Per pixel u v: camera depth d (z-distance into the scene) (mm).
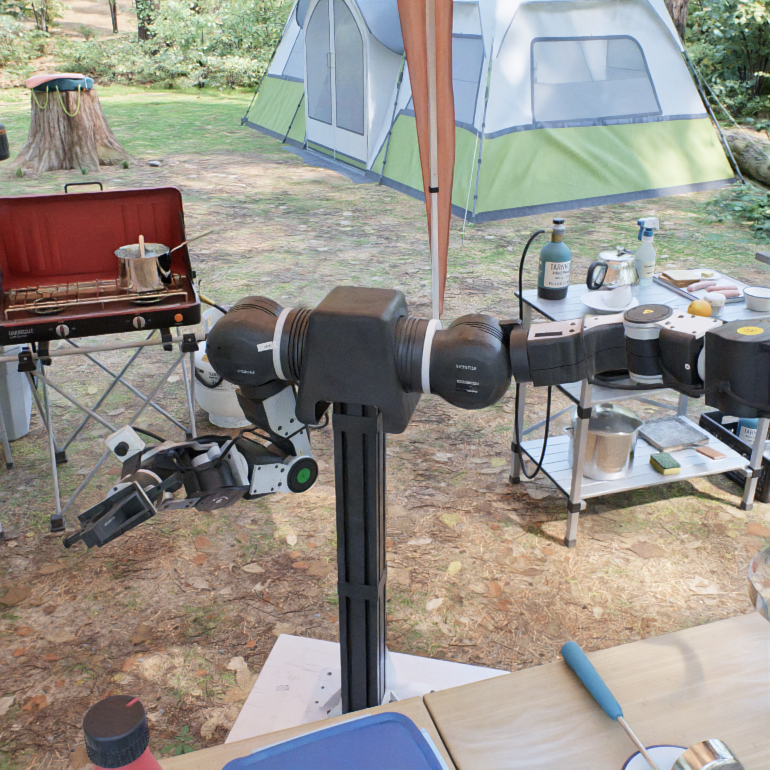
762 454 2804
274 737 937
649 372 1015
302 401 1114
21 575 2575
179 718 2067
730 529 2785
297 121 9817
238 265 5504
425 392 1097
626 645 1068
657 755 899
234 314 1120
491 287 5080
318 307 1072
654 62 7407
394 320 1077
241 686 2158
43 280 2826
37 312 2610
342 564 1247
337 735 857
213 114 12384
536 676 1020
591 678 985
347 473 1191
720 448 2938
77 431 3174
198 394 3400
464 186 6671
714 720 958
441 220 3811
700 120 7589
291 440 1228
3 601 2462
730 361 897
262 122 10815
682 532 2769
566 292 2700
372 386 1080
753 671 1027
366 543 1233
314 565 2613
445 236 3827
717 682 1010
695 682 1011
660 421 3074
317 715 1436
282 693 1506
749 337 884
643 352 1007
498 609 2428
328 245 5939
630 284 2677
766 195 6946
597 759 909
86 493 2998
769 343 868
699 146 7561
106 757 622
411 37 3482
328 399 1103
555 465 2835
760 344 873
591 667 1001
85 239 2815
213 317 3431
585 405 2491
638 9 7335
